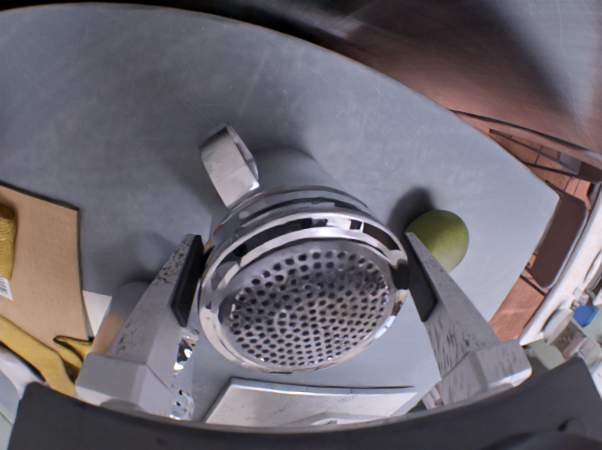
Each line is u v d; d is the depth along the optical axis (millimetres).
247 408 248
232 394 230
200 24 110
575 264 957
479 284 254
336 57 133
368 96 146
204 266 80
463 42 148
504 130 326
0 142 99
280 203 74
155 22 103
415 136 163
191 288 82
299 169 103
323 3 177
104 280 161
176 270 78
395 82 145
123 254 157
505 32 104
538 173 1586
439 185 184
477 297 265
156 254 162
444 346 66
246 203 80
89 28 92
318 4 182
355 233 71
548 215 240
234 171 84
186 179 146
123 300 144
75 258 145
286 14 227
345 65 135
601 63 62
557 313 1093
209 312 73
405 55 237
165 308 65
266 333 79
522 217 226
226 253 67
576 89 103
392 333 252
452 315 65
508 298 2257
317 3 180
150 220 151
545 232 1222
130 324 59
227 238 71
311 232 67
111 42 101
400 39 200
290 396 250
